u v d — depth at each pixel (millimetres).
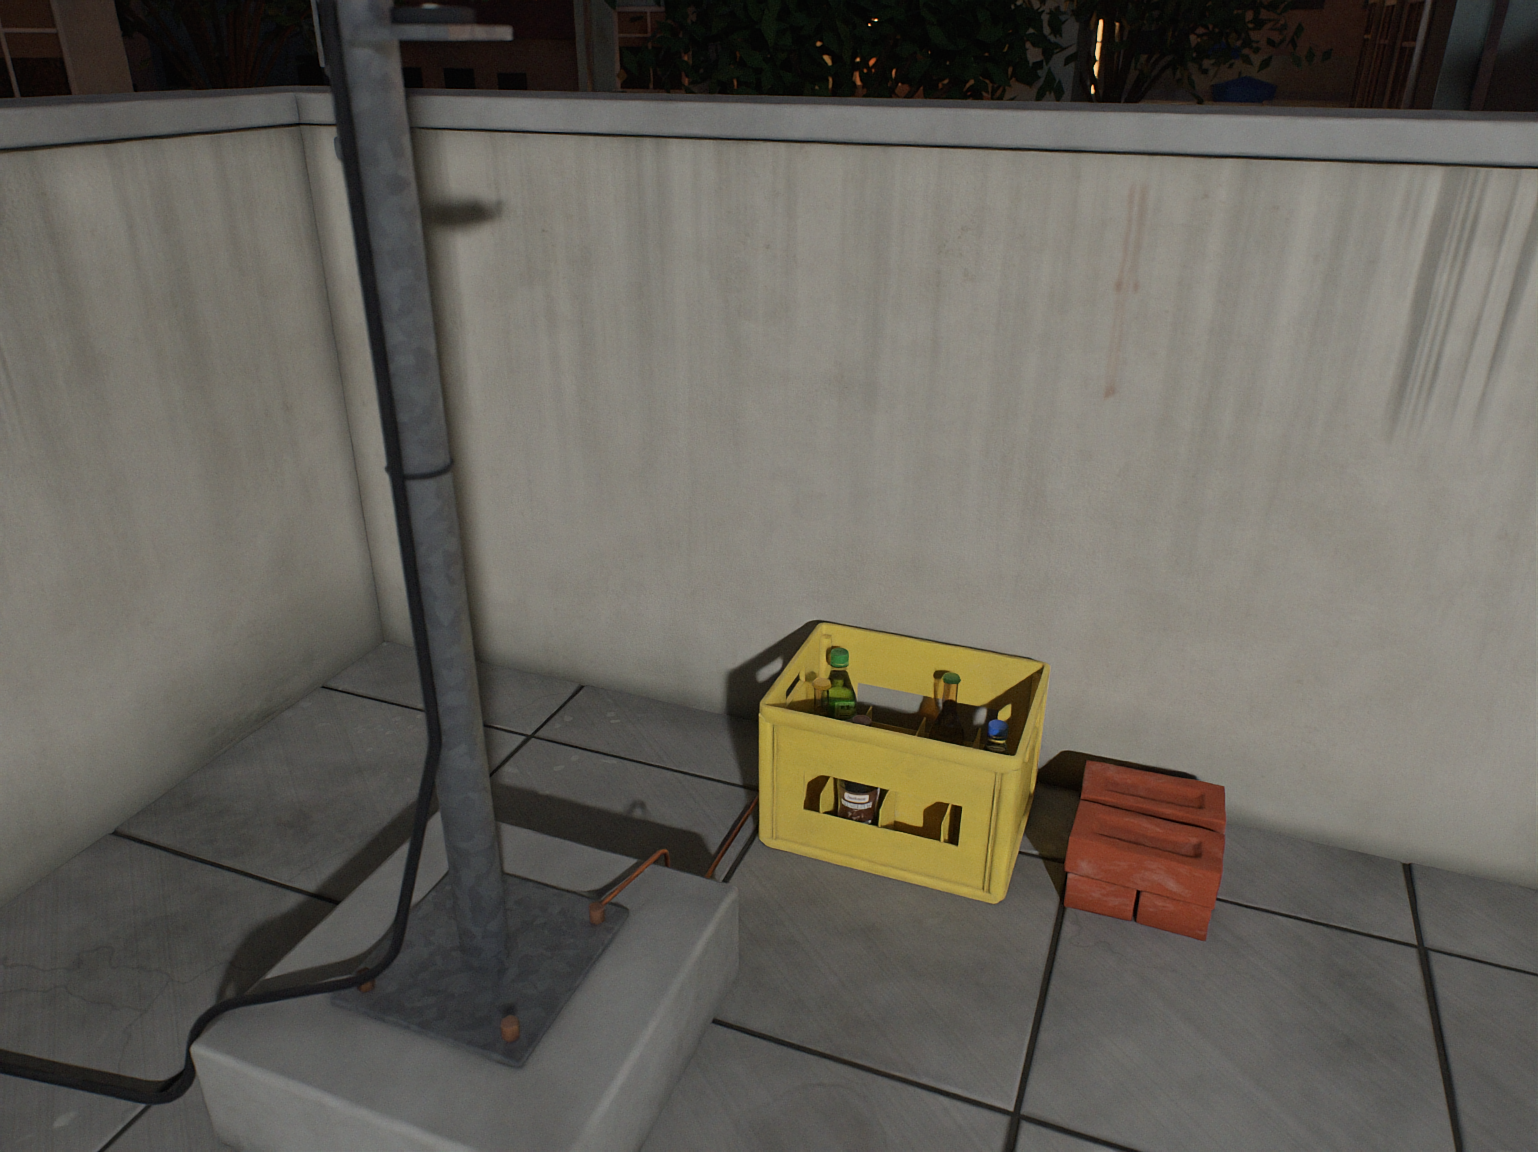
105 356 1716
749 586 2051
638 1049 1271
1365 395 1555
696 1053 1460
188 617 1943
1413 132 1394
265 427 2037
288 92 1945
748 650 2110
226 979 1572
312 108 1951
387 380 1041
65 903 1708
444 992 1329
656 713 2195
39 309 1607
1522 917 1692
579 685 2293
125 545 1802
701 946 1417
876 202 1691
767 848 1830
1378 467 1586
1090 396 1691
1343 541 1643
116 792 1862
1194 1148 1338
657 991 1345
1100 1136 1354
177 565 1904
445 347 2083
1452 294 1469
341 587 2296
